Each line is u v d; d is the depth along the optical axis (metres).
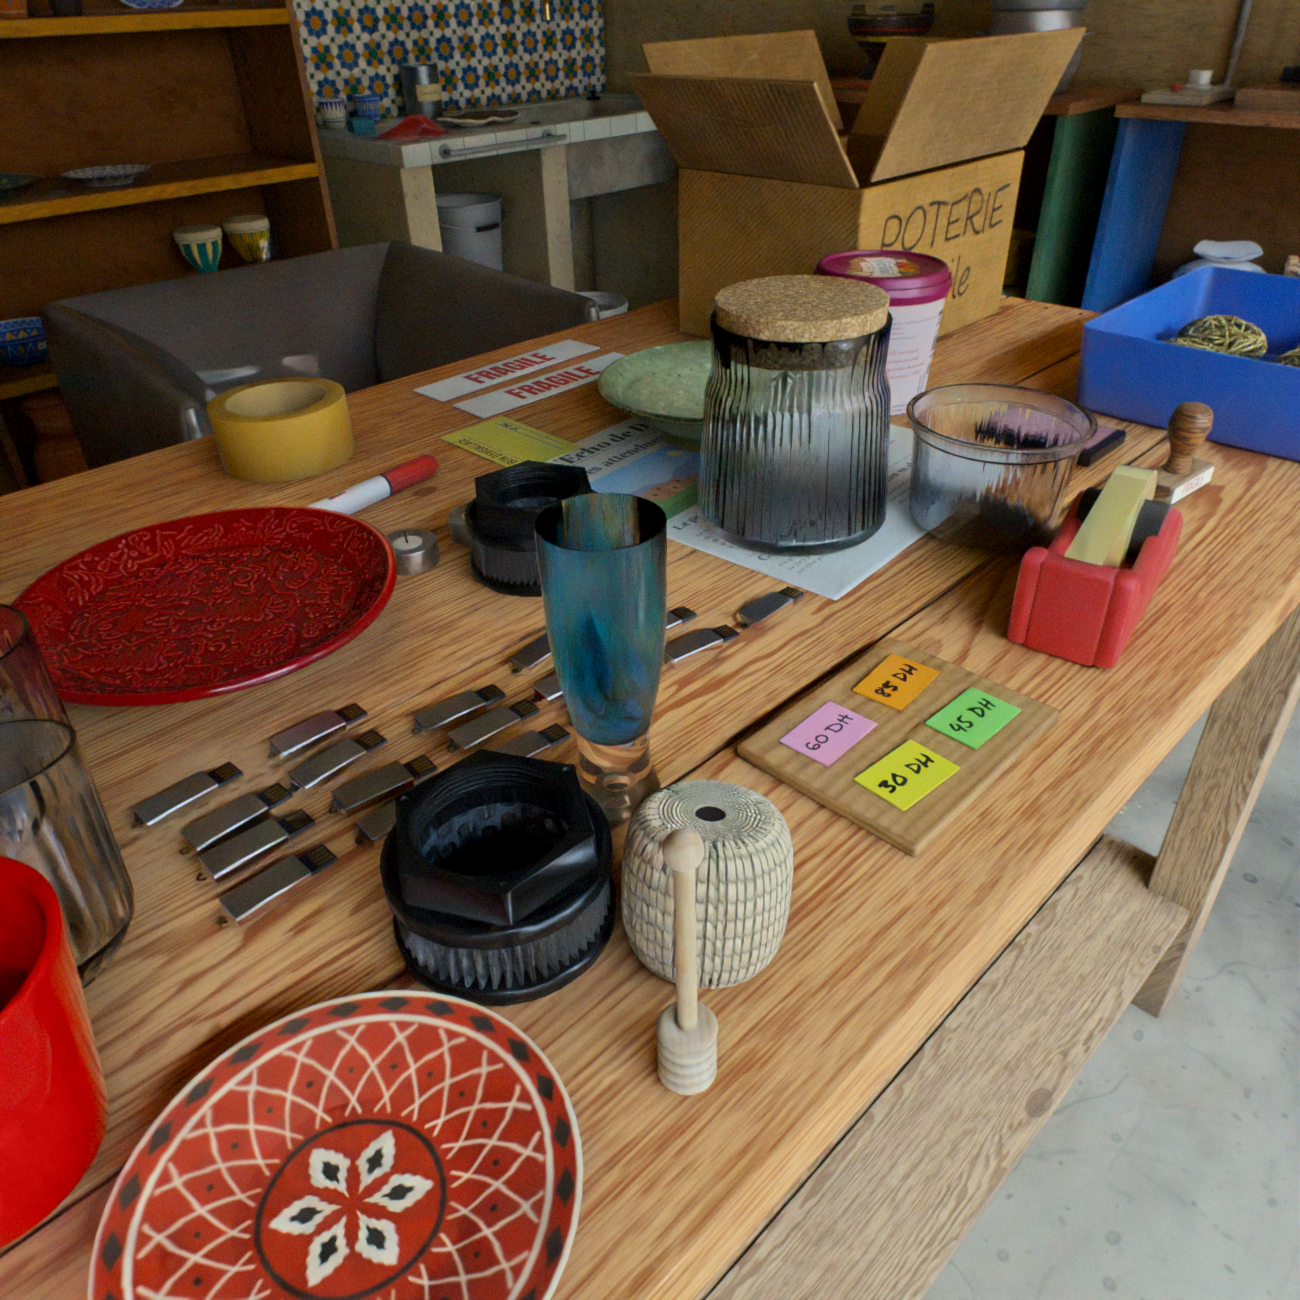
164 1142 0.311
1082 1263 1.072
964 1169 0.959
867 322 0.583
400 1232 0.294
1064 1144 1.181
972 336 1.031
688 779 0.471
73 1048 0.299
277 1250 0.291
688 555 0.656
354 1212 0.299
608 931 0.391
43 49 2.268
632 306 3.588
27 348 2.227
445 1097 0.327
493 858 0.419
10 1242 0.301
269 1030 0.342
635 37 3.211
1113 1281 1.057
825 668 0.545
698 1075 0.334
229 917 0.404
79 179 2.202
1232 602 0.589
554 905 0.358
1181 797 1.158
